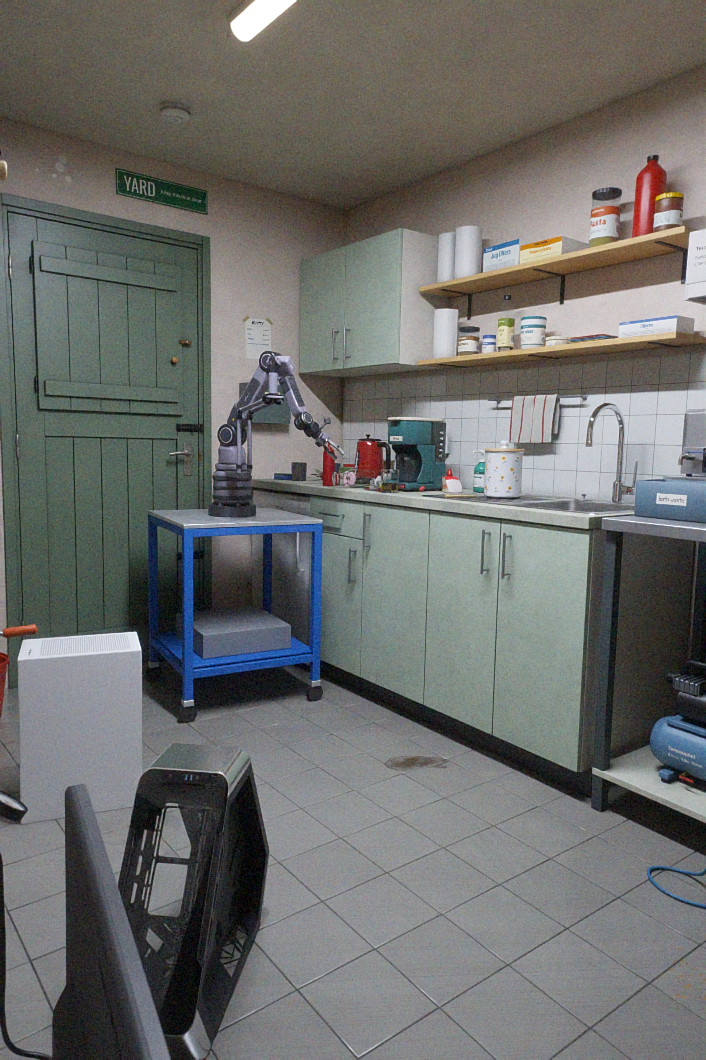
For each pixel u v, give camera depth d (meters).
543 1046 1.399
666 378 2.636
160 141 3.201
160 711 3.007
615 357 2.800
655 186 2.498
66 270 3.190
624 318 2.763
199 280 3.590
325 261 3.699
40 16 2.299
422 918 1.748
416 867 1.952
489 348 3.136
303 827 2.136
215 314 3.657
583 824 2.194
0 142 3.026
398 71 2.555
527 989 1.537
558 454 3.016
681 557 2.540
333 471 3.379
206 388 3.655
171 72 2.605
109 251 3.325
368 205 3.909
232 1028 1.422
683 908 1.819
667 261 2.623
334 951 1.631
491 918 1.755
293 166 3.442
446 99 2.751
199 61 2.524
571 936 1.702
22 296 3.131
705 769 2.098
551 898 1.838
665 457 2.653
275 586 3.708
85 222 3.249
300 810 2.232
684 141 2.559
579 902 1.826
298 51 2.442
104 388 3.336
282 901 1.799
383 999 1.499
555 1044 1.405
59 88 2.755
